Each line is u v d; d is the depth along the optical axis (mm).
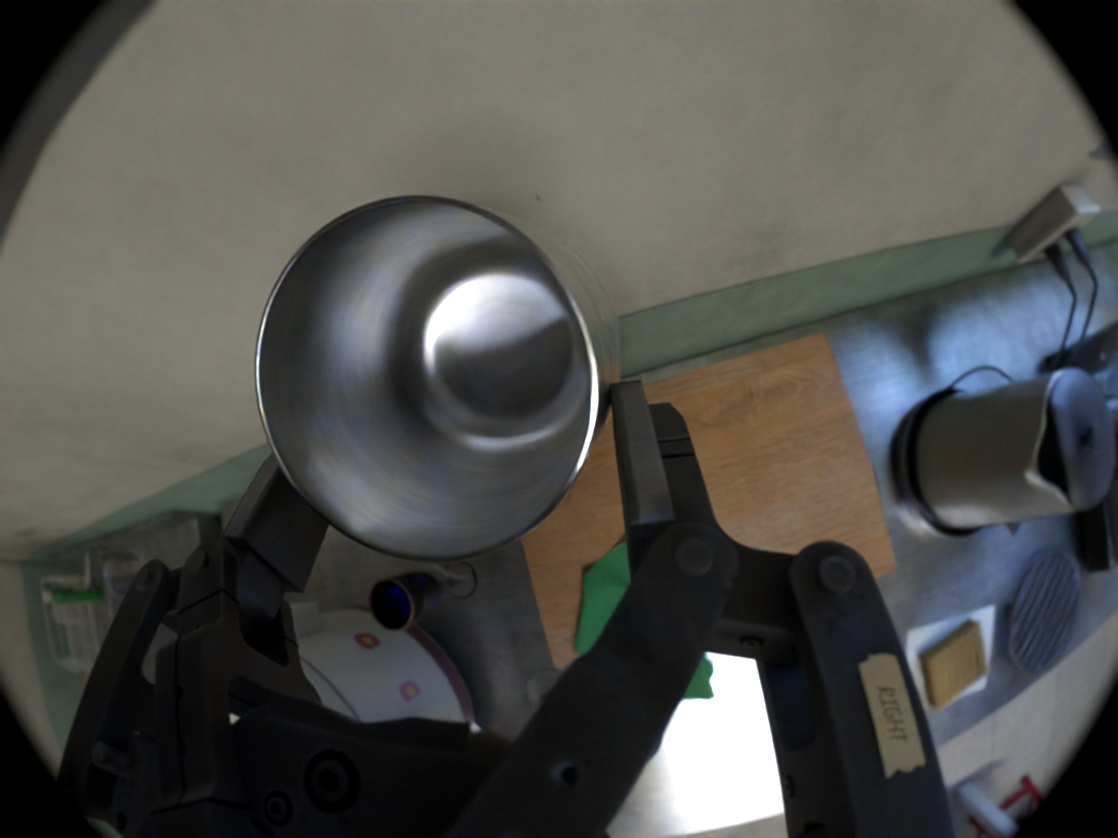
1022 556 317
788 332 451
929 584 354
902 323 417
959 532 340
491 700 446
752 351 457
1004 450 228
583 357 156
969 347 386
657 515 59
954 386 386
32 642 636
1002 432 233
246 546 68
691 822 358
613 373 89
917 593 357
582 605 435
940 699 296
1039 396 197
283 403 80
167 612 57
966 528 329
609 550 450
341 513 81
